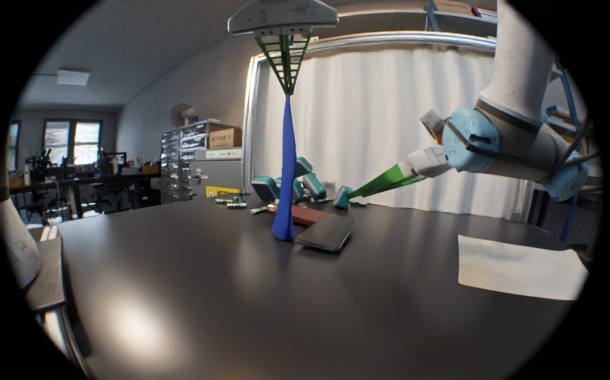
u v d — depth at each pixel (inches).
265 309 5.61
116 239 9.06
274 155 31.81
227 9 40.87
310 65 25.93
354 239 12.61
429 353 3.05
